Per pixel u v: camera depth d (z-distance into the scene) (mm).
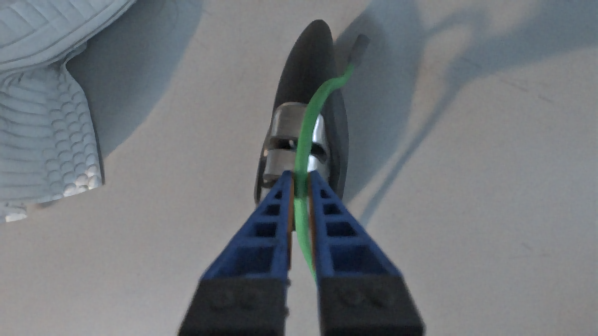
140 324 198
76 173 225
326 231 77
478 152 197
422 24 222
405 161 201
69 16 193
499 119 200
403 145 204
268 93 224
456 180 195
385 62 219
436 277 184
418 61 216
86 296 207
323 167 171
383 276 60
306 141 115
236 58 234
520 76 205
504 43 211
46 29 186
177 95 233
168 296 200
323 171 173
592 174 186
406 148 203
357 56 202
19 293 213
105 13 211
